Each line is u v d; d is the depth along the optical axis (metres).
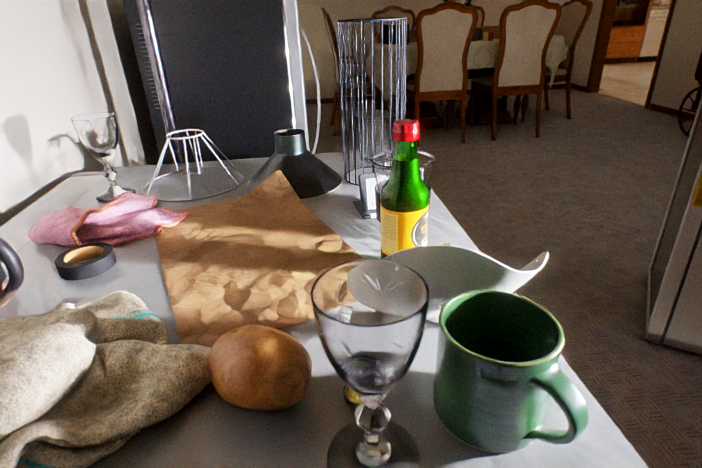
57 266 0.575
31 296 0.548
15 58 0.887
